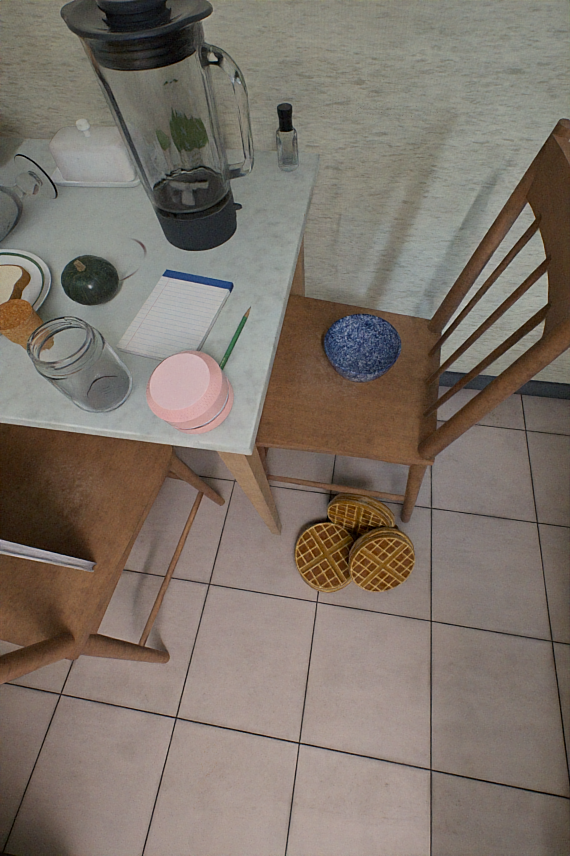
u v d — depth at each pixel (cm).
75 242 60.8
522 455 119.8
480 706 90.8
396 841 80.7
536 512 111.5
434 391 78.9
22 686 96.0
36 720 92.4
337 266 96.0
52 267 58.2
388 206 80.4
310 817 82.8
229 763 87.5
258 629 99.8
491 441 122.3
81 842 82.2
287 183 66.3
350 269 96.2
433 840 80.6
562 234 47.9
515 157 68.9
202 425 43.0
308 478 118.5
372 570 98.2
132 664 97.1
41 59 66.6
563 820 81.3
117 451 74.9
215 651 97.8
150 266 57.6
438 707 91.0
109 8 37.2
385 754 87.3
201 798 84.9
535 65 57.8
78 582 63.9
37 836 82.9
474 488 115.4
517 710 90.2
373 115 66.5
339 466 120.1
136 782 86.5
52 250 60.1
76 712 92.9
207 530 112.2
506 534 108.9
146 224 62.3
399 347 73.3
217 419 42.6
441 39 56.8
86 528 68.0
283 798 84.4
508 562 105.4
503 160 69.6
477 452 120.7
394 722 90.0
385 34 57.2
